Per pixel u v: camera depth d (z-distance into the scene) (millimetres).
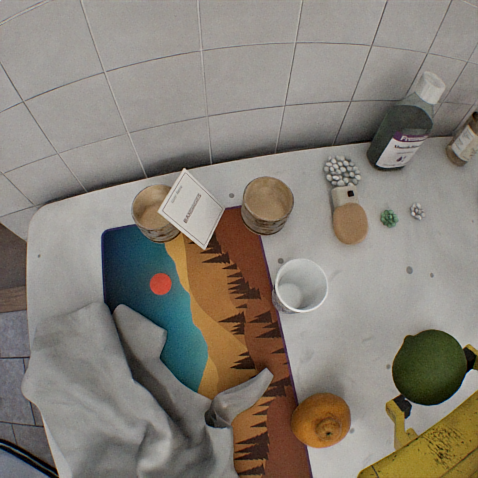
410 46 313
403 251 408
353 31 291
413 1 241
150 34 254
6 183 381
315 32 290
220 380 337
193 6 236
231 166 460
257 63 324
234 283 387
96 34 232
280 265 399
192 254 401
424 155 484
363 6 255
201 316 369
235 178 451
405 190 451
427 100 317
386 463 132
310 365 347
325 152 475
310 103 408
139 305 372
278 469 288
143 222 410
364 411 319
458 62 338
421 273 394
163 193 405
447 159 485
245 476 284
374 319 369
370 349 353
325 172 459
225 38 282
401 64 346
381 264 400
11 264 1140
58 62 244
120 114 348
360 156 475
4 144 312
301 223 424
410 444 137
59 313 364
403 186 454
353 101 415
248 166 460
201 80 331
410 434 149
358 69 352
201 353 351
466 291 381
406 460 127
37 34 203
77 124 336
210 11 246
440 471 106
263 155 505
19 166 363
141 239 409
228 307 374
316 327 366
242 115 404
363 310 374
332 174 444
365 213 399
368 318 370
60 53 236
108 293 377
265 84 358
